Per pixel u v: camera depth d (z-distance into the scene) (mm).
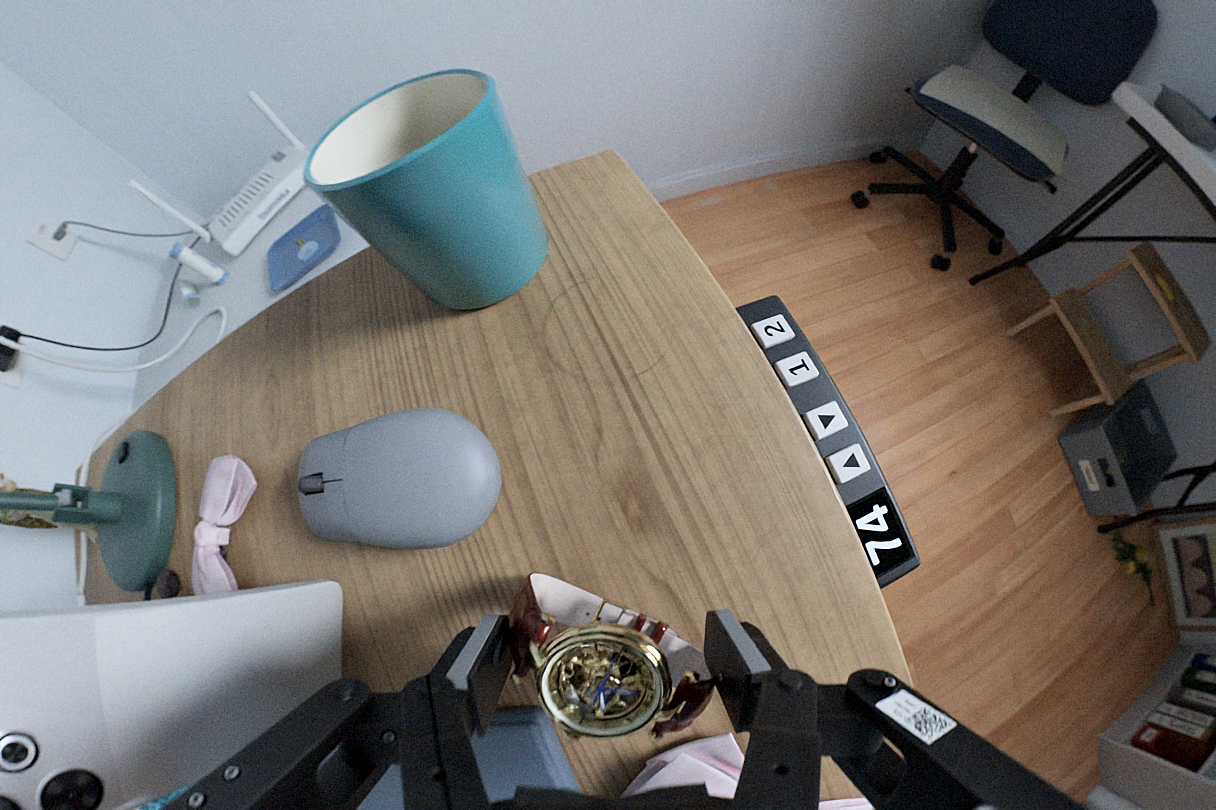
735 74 705
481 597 147
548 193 205
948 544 722
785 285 970
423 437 133
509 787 102
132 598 170
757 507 144
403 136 137
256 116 437
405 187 101
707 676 101
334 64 426
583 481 156
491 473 140
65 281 252
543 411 166
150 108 297
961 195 996
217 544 158
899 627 688
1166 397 509
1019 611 626
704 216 1069
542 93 654
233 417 195
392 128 131
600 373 168
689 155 956
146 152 356
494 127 106
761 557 138
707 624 107
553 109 703
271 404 191
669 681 83
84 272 283
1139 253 412
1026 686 551
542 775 103
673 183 1038
